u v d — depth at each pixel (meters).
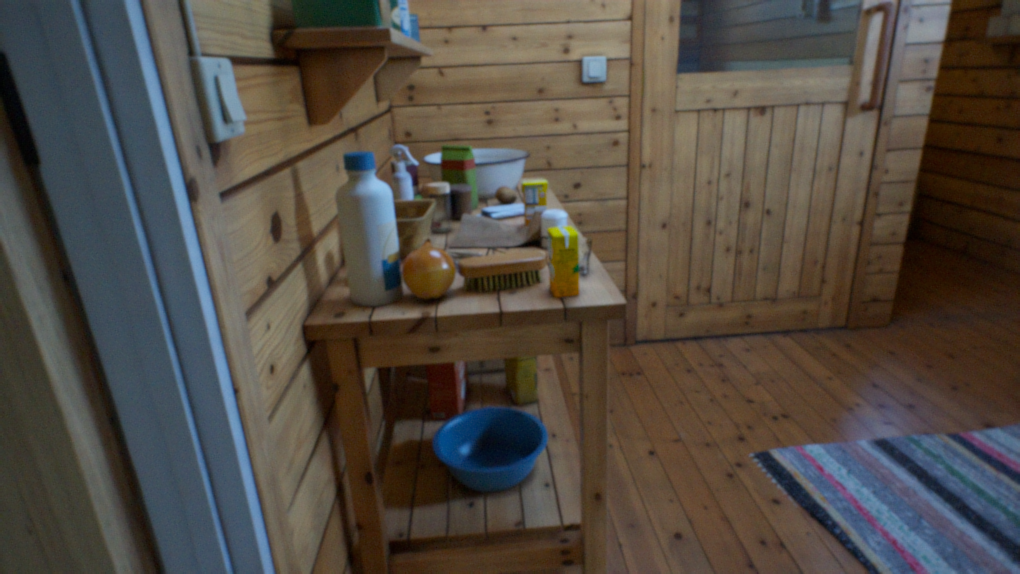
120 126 0.538
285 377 0.845
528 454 1.393
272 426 0.784
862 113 2.250
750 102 2.203
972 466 1.688
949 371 2.193
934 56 2.197
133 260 0.567
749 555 1.422
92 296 0.588
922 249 3.526
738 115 2.223
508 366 1.630
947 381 2.129
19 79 0.520
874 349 2.375
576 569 1.402
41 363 0.565
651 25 2.088
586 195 2.268
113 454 0.636
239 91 0.751
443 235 1.401
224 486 0.671
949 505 1.549
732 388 2.137
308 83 1.028
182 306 0.598
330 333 0.940
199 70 0.601
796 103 2.218
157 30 0.541
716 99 2.190
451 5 2.014
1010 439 1.797
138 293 0.578
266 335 0.783
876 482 1.638
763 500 1.595
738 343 2.471
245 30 0.787
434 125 2.139
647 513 1.567
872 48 2.173
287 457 0.833
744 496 1.612
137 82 0.527
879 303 2.521
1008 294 2.842
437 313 0.953
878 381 2.145
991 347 2.354
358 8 0.902
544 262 1.046
